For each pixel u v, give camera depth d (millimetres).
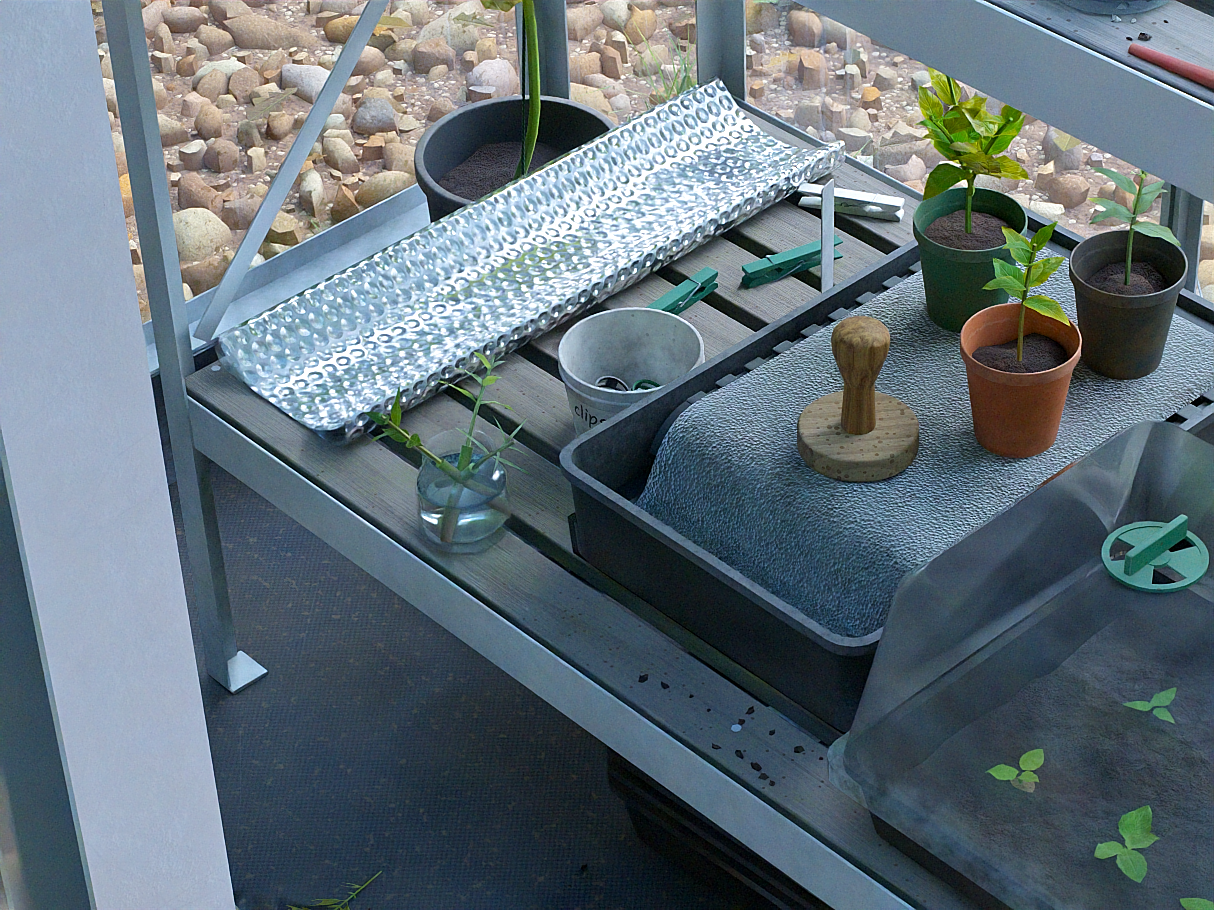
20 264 441
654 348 1938
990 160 1823
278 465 1917
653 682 1742
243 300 2310
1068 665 1699
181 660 501
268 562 2233
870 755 1623
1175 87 1202
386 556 1863
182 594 494
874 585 1721
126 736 500
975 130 1794
